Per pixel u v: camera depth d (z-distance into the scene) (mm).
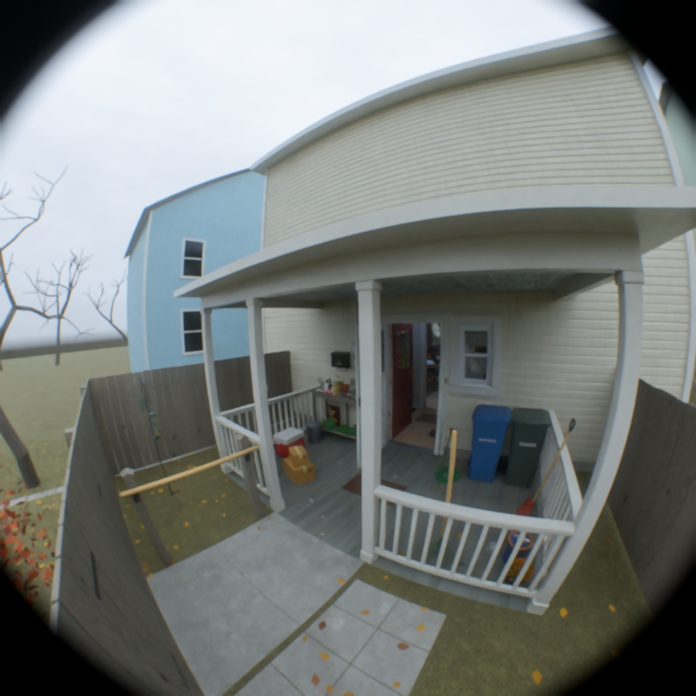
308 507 2528
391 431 4281
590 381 2255
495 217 845
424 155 3237
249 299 2215
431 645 837
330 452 3906
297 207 4915
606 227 656
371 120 3655
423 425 4802
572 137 1858
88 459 1034
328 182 4383
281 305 3945
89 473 926
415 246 1296
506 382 2975
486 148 2658
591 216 615
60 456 3257
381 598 1298
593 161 1783
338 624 1071
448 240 1185
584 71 1400
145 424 2907
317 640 932
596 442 2168
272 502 2411
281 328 5462
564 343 2466
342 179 4189
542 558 1179
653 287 1606
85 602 240
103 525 756
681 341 1406
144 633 428
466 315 3255
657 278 1554
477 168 2813
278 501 2418
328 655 821
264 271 1923
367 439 1599
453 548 1735
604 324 2101
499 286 2576
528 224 849
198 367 3704
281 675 662
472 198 822
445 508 1328
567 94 1674
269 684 598
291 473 3047
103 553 547
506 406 2984
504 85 2172
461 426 3385
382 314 4024
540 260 926
